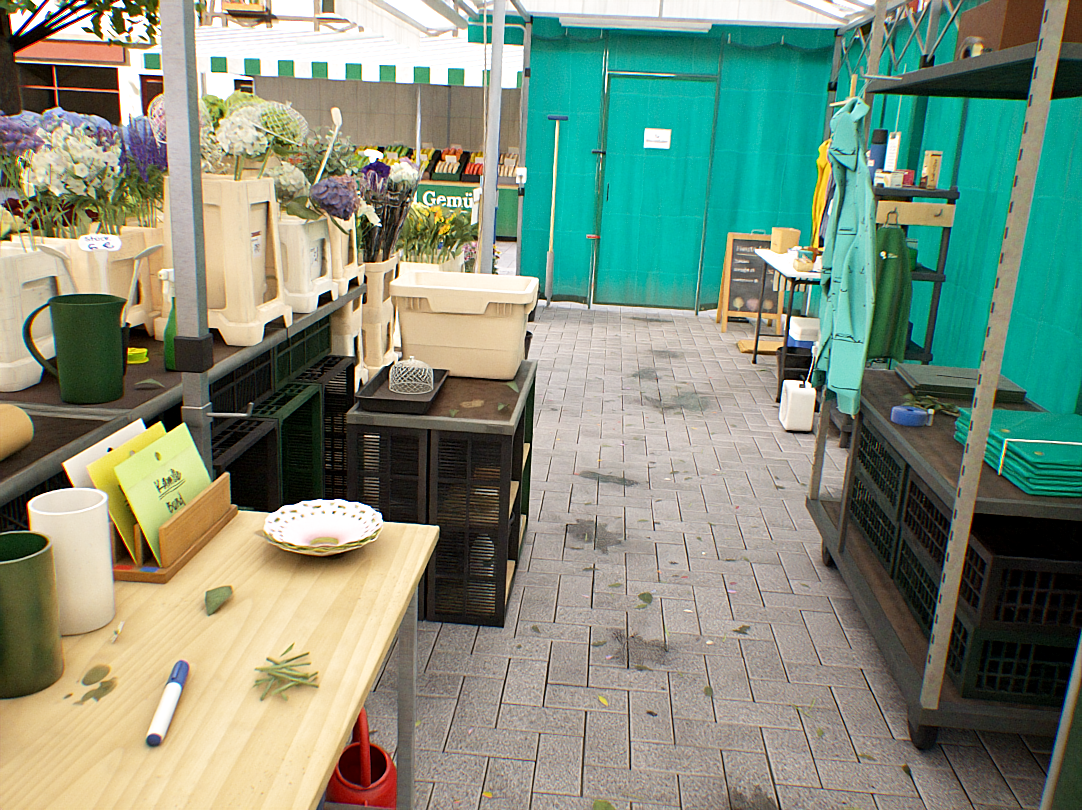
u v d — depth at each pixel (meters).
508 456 2.651
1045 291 3.802
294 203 2.774
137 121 3.018
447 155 13.326
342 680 1.058
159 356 2.224
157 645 1.110
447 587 2.937
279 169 3.007
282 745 0.942
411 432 2.655
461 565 3.007
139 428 1.434
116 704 0.995
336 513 1.435
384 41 13.154
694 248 8.028
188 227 1.742
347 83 15.242
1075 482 2.088
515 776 2.148
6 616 0.971
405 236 4.567
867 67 3.026
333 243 3.115
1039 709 2.167
